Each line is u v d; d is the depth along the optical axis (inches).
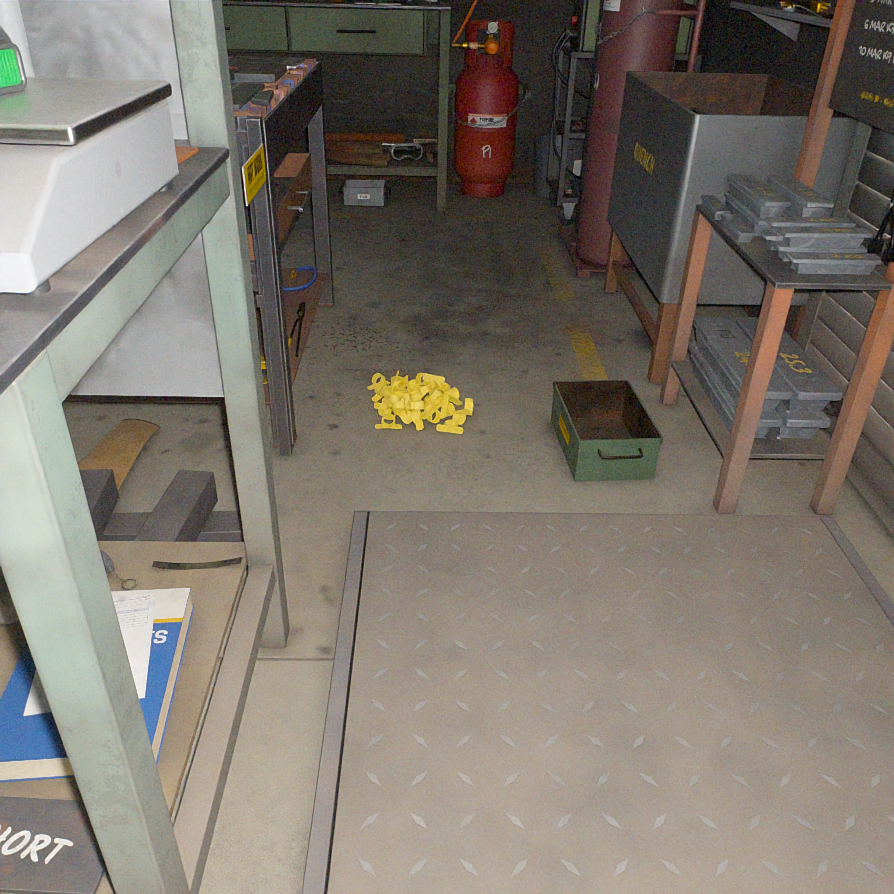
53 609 23.20
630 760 48.50
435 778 47.15
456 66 161.94
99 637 24.49
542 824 44.82
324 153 101.76
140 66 39.07
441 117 145.30
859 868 43.07
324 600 62.25
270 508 51.41
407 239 139.09
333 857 42.93
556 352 101.48
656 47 107.95
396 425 84.88
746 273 86.95
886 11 64.49
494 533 66.99
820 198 69.78
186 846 36.91
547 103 165.80
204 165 36.19
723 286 87.71
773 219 67.07
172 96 39.81
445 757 48.38
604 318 111.21
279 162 71.20
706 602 60.45
